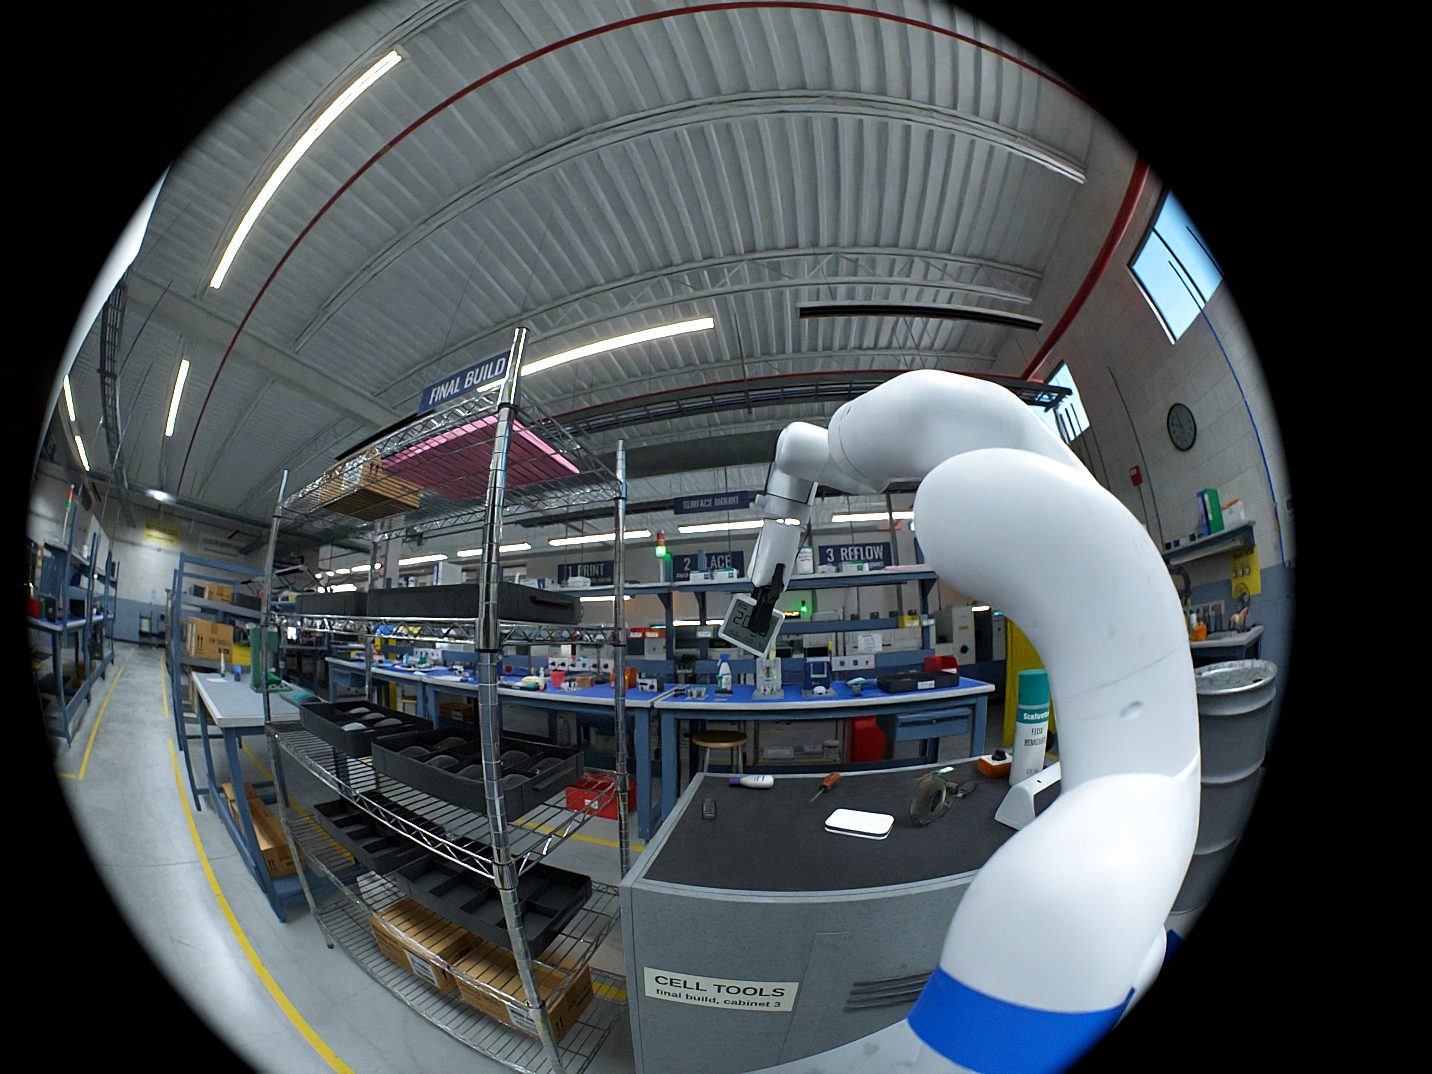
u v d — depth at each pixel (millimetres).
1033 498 109
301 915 647
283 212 1114
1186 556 838
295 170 799
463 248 2454
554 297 3330
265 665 743
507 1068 370
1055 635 105
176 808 629
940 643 4245
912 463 241
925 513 177
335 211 1458
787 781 682
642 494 9426
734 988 297
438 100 878
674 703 1947
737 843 459
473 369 2034
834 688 2089
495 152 1547
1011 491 119
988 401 199
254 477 5743
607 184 2046
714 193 2144
